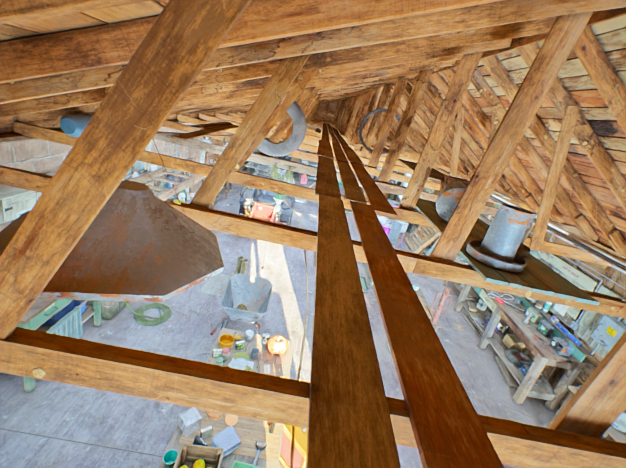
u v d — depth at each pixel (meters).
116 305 4.336
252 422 2.555
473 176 2.006
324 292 1.421
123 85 0.666
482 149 5.975
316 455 0.747
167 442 3.012
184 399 0.920
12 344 0.866
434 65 3.956
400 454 3.415
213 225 2.071
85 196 0.741
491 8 1.665
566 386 4.365
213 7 0.621
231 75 2.309
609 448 0.994
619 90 2.284
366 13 1.143
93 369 0.892
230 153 1.988
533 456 0.967
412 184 3.262
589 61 2.223
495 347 5.208
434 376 1.083
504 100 3.884
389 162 4.395
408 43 2.216
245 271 5.866
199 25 0.631
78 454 2.764
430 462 0.796
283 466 3.043
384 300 1.471
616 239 3.948
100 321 4.133
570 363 4.262
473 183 2.018
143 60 0.651
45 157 3.381
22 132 3.093
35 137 3.106
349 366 1.034
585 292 2.125
